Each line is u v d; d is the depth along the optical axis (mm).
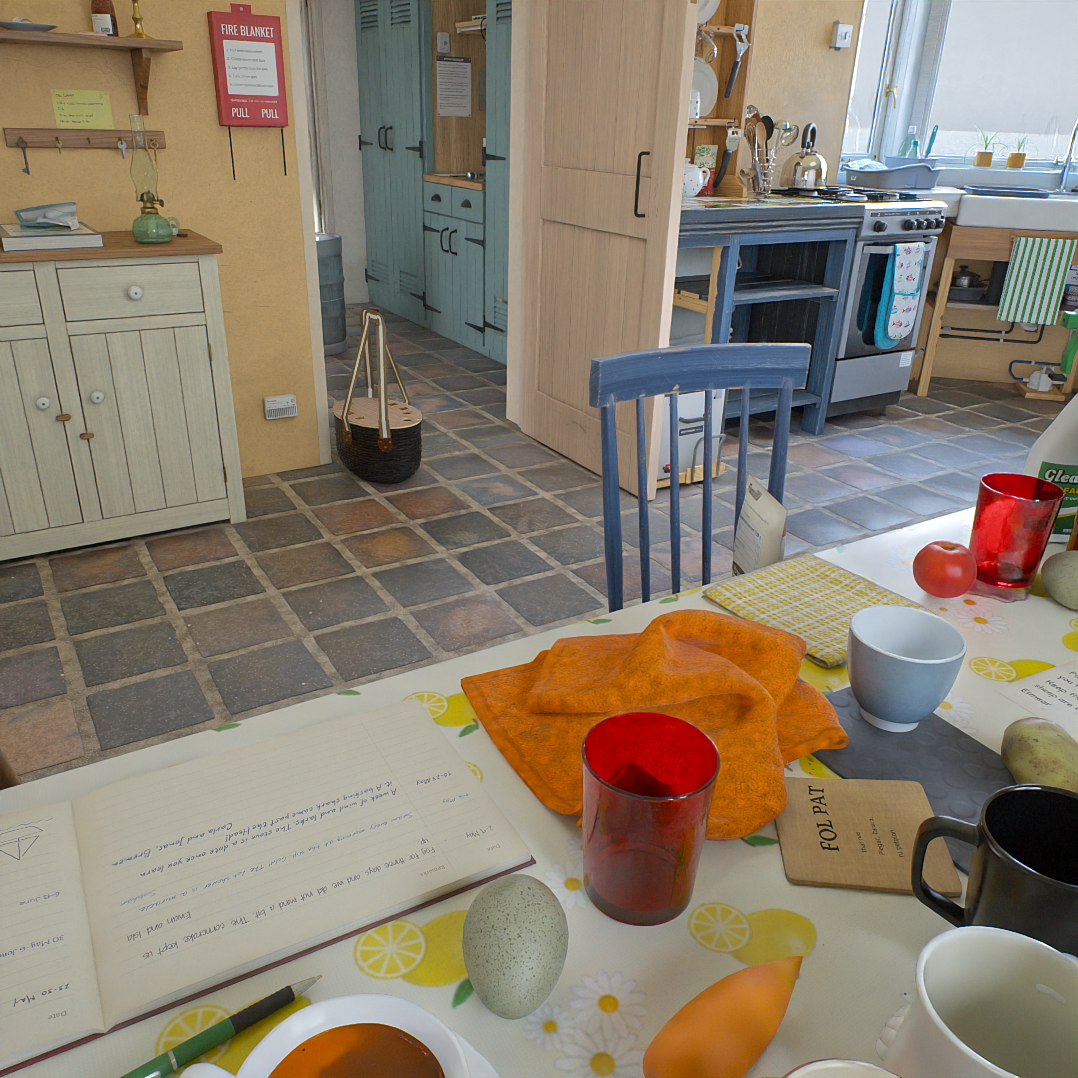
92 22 2540
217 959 515
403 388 3288
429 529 2904
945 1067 379
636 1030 494
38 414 2486
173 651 2214
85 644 2230
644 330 2971
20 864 575
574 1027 494
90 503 2644
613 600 1509
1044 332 4669
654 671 711
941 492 3340
